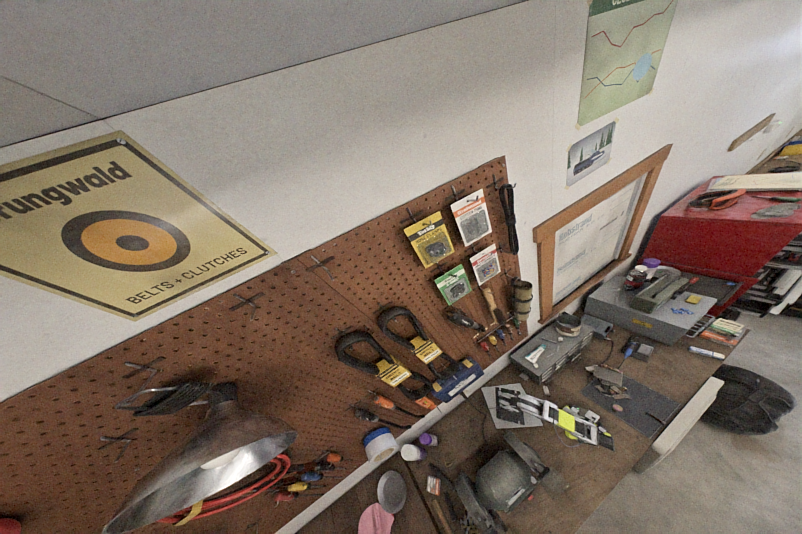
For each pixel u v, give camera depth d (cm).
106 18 13.6
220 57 20.9
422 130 39.1
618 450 86.8
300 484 70.0
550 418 80.3
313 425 62.1
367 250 42.9
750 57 88.4
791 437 118.1
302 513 92.6
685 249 124.2
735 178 121.7
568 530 75.5
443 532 84.7
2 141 20.1
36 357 29.1
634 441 87.3
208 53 19.8
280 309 40.0
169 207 28.2
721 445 123.8
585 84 52.4
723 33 70.6
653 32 55.0
